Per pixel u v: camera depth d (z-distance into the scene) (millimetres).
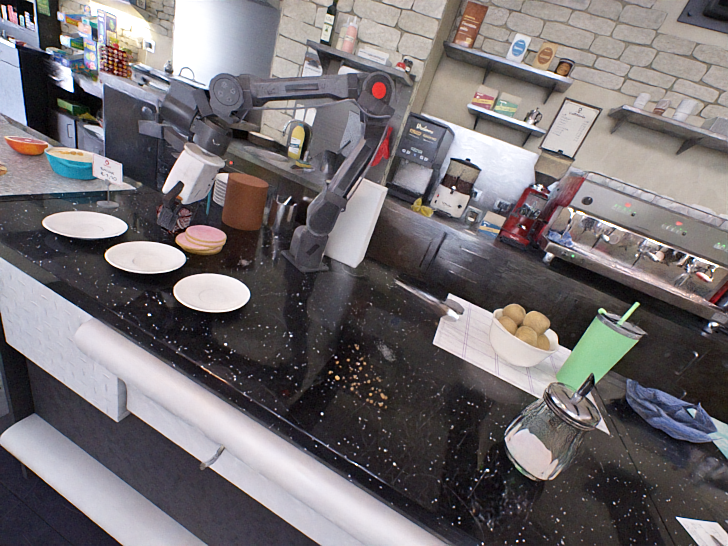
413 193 2037
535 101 2071
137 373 424
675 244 1602
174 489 663
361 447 379
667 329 1637
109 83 2179
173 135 591
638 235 1827
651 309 1717
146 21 2549
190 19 2410
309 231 702
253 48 2308
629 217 1634
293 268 721
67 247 520
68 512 913
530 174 2196
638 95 1881
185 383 419
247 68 2370
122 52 2450
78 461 743
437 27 1876
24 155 764
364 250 873
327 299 652
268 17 2204
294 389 421
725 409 1655
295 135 2292
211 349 433
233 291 553
